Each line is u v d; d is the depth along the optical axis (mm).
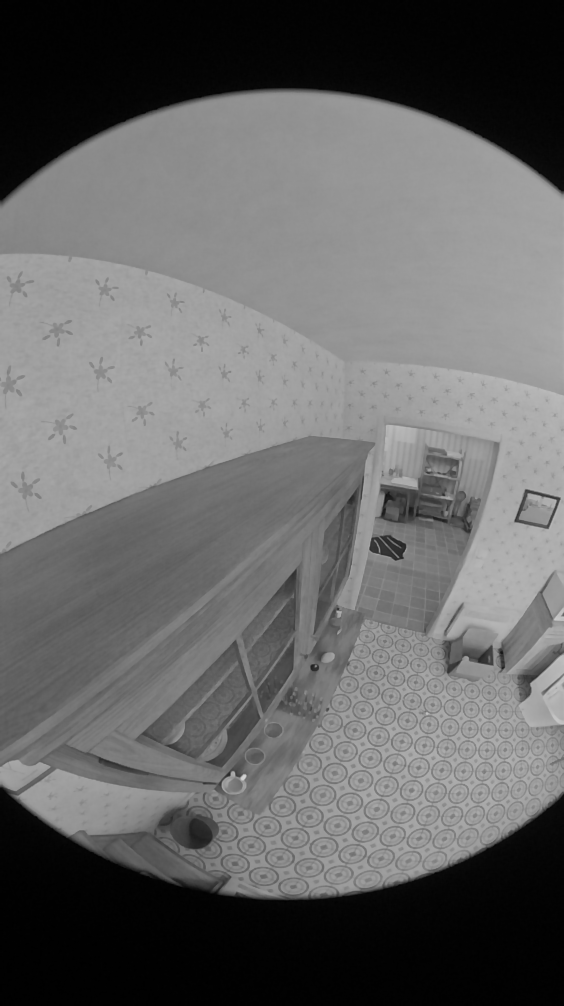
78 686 86
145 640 140
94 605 160
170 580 209
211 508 368
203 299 457
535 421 1007
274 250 305
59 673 88
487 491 1357
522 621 1324
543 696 668
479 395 1181
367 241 251
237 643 328
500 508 1324
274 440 914
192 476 531
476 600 1598
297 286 470
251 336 658
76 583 181
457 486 3905
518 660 1114
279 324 771
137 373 385
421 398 1398
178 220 177
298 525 438
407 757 862
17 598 133
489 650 1397
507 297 270
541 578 1215
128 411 392
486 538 1438
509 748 554
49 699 66
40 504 264
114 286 262
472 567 1555
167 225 182
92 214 92
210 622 258
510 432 1140
